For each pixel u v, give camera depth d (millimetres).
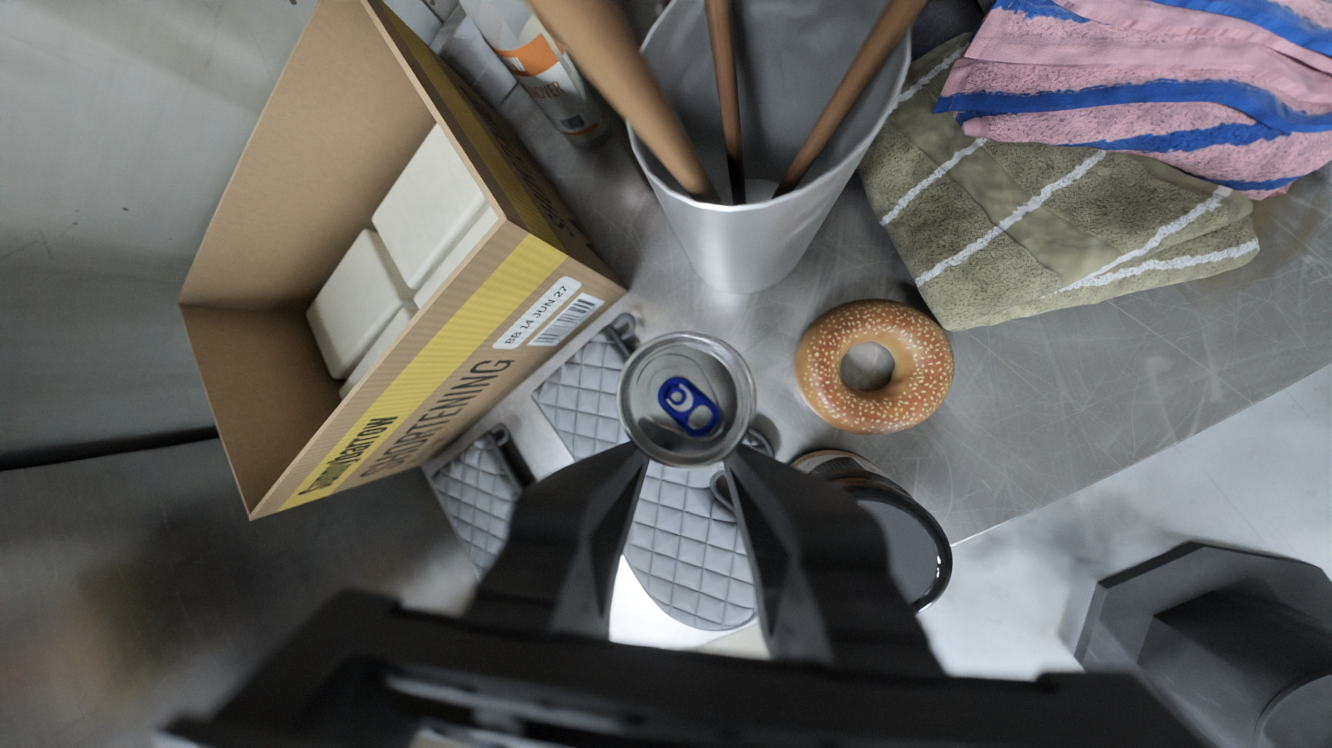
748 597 227
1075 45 136
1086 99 139
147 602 335
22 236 208
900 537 154
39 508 310
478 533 314
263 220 250
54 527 311
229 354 270
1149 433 172
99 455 391
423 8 243
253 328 297
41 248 219
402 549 580
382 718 52
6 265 214
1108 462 178
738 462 106
